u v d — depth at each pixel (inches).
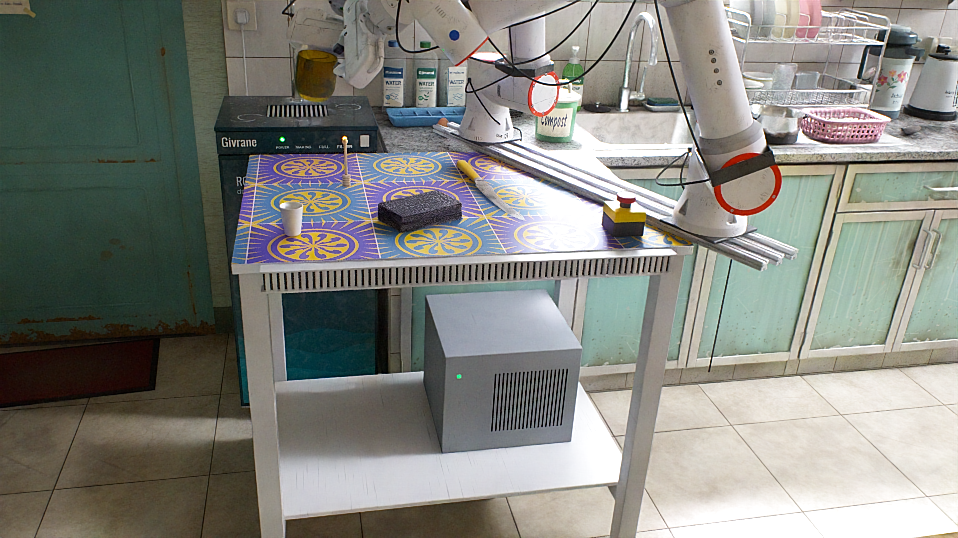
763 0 99.08
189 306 111.93
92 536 78.02
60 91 96.76
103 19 94.41
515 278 59.61
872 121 97.57
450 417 75.89
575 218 67.08
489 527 81.72
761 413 102.73
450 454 77.55
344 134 83.93
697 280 99.97
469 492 72.72
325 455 76.51
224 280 111.29
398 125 96.26
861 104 105.40
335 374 96.11
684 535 82.02
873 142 99.63
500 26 58.08
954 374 113.93
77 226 104.06
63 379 101.53
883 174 98.97
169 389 101.29
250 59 99.25
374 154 80.84
